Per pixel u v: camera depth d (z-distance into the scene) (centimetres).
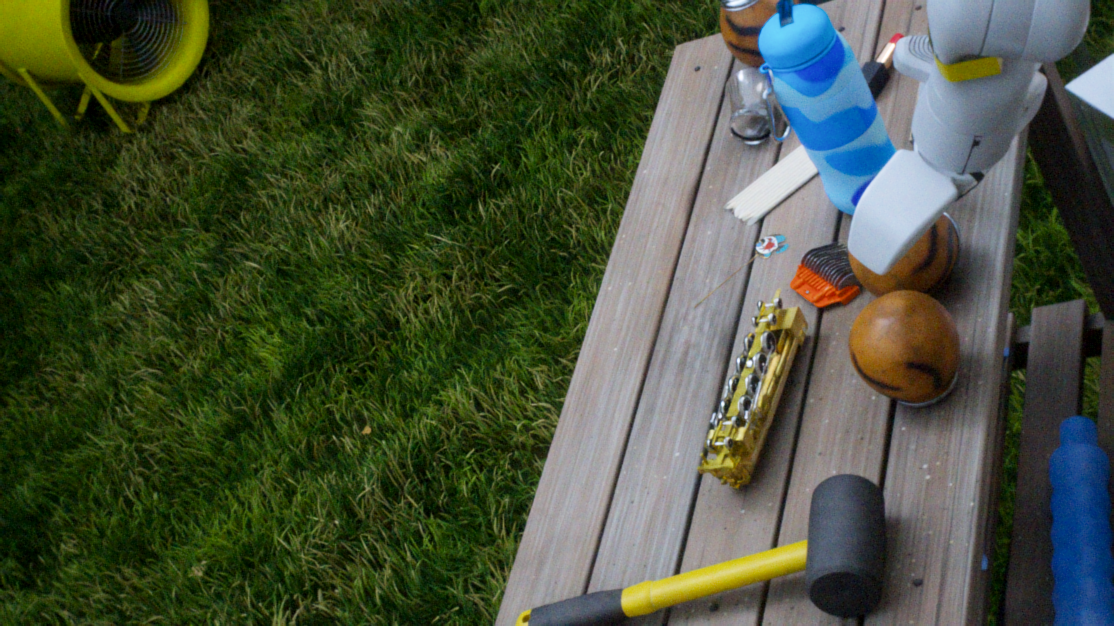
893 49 198.4
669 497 167.8
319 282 361.6
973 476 153.4
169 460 349.0
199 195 415.5
